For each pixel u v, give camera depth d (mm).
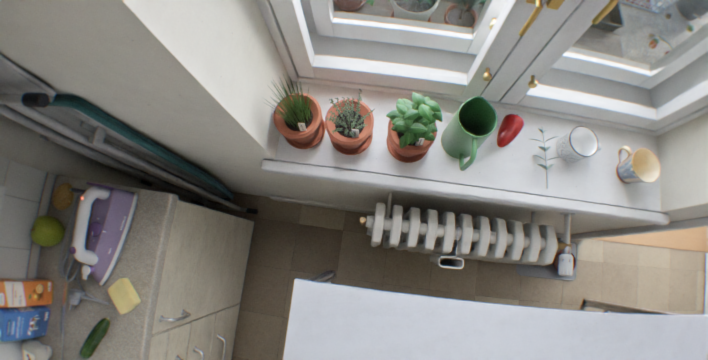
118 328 810
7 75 471
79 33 371
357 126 840
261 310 1675
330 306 940
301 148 910
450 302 941
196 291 1137
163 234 866
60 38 382
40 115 595
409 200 1291
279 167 921
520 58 718
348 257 1730
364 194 1297
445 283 1701
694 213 847
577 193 903
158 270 856
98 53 424
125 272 841
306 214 1777
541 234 1109
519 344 914
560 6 545
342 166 921
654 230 1085
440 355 911
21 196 779
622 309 1369
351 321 932
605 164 920
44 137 747
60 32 367
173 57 425
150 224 869
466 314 934
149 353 830
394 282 1703
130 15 335
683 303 1655
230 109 616
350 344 919
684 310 1646
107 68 471
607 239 1735
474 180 911
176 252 987
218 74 549
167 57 426
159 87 529
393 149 925
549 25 598
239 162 1033
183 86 516
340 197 1457
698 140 767
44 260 845
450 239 1059
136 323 814
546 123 946
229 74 589
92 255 765
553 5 531
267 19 699
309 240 1749
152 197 884
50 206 879
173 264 976
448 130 851
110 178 1170
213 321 1298
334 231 1758
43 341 794
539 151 928
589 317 926
